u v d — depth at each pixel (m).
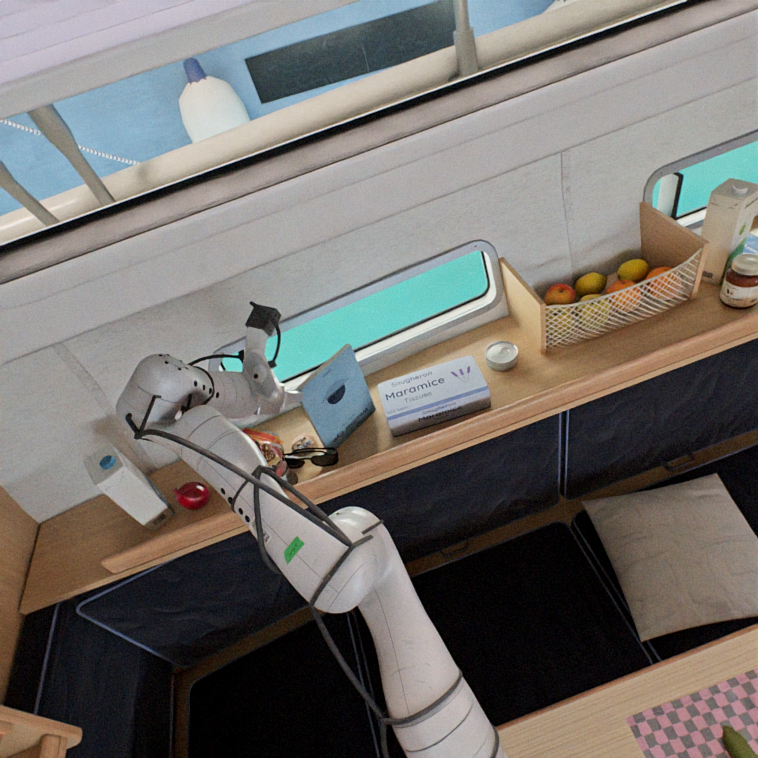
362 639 1.319
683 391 1.179
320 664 1.292
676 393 1.176
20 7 0.270
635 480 1.541
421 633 0.553
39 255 0.421
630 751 0.815
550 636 1.214
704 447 1.407
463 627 1.272
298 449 1.096
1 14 0.269
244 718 1.247
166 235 0.432
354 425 1.125
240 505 0.560
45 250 0.423
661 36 0.475
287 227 0.482
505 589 1.311
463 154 0.493
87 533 1.114
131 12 0.292
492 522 1.361
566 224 1.204
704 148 1.201
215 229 0.445
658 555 1.190
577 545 1.355
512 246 1.198
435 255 1.161
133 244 0.427
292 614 1.511
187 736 1.259
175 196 0.437
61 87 0.300
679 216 1.296
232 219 0.444
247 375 0.776
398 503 1.173
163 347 1.078
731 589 1.113
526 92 0.460
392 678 0.541
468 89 0.466
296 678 1.281
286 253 0.506
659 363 1.043
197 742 1.240
